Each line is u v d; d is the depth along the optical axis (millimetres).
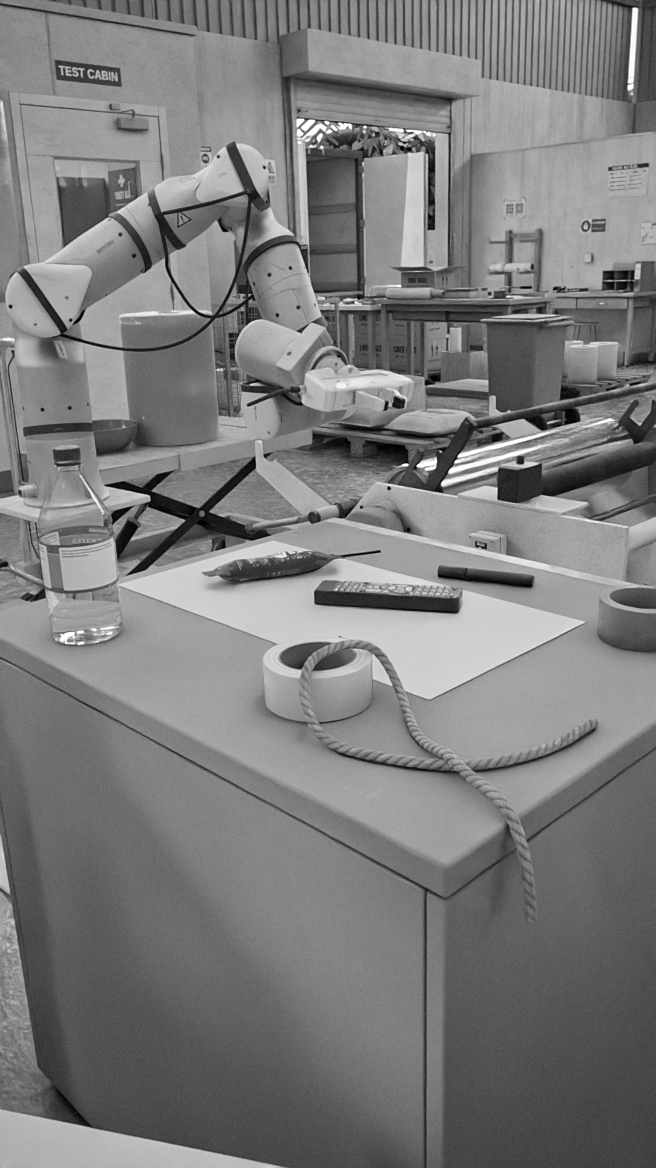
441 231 12152
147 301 5967
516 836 758
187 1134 1158
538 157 11450
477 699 985
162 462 3123
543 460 2503
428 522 2154
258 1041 980
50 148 5340
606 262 11162
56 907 1280
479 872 751
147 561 3227
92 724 1073
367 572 1396
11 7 5041
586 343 11241
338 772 853
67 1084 1417
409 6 11028
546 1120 935
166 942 1073
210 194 1625
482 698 987
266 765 869
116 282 1656
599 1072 1004
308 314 1716
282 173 10102
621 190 10824
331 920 836
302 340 1555
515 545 1998
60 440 1745
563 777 832
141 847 1061
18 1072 1514
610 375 8410
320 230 12998
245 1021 989
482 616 1209
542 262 11749
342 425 6544
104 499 1815
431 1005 767
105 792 1091
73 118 5397
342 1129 906
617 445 2737
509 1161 895
